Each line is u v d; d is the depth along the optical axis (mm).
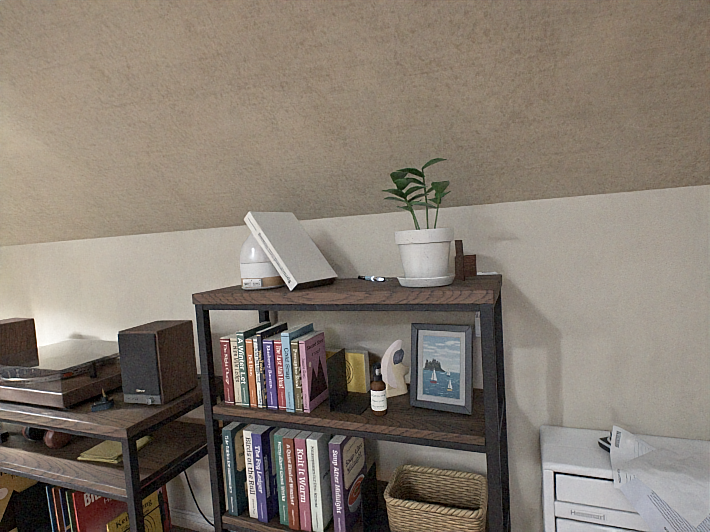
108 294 1690
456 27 774
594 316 1051
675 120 839
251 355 1078
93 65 1000
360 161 1087
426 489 1121
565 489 915
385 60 852
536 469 1132
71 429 1138
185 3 835
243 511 1146
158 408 1179
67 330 1801
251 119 1042
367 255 1263
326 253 1314
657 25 711
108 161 1281
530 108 877
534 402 1120
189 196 1347
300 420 1014
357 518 1079
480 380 1169
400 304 896
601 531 892
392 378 1103
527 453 1138
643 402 1027
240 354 1086
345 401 1086
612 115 855
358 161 1088
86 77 1034
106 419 1124
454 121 937
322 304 966
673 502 818
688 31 709
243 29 856
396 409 1018
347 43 838
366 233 1259
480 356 1163
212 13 841
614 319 1035
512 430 1147
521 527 1160
